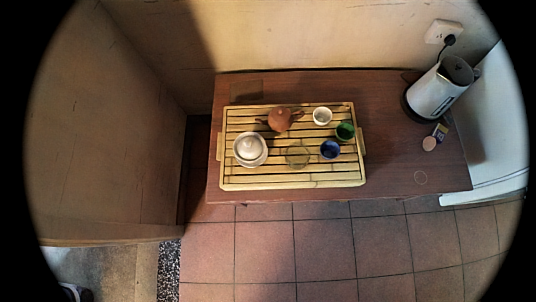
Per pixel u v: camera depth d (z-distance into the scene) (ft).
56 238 1.336
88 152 1.788
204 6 2.027
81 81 1.693
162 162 3.141
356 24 2.281
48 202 1.340
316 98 2.724
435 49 2.584
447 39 2.224
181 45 2.489
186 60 2.735
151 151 2.857
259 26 2.298
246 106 2.489
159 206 2.994
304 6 2.076
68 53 1.515
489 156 2.544
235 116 2.478
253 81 2.811
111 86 2.091
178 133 3.711
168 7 1.997
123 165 2.276
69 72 1.551
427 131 2.551
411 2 1.978
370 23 2.261
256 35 2.415
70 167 1.583
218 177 2.418
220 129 2.610
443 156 2.442
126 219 2.267
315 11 2.132
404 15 2.136
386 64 2.897
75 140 1.644
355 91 2.748
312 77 2.829
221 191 2.366
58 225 1.376
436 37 2.260
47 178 1.351
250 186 2.187
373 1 2.002
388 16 2.163
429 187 2.329
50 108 1.384
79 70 1.661
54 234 1.323
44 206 1.297
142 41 2.372
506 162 2.262
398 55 2.724
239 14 2.143
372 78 2.811
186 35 2.355
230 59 2.763
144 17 2.072
